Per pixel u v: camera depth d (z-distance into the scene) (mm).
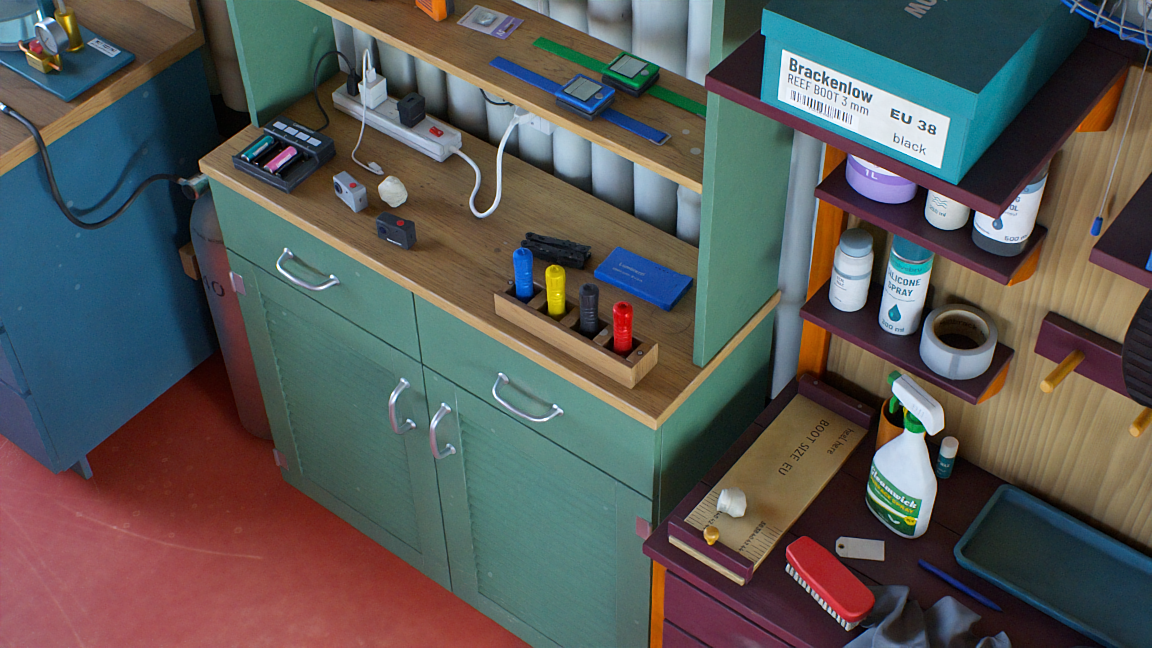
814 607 2197
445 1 2314
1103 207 1924
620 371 2272
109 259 3138
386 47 2722
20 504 3343
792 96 1672
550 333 2329
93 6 3097
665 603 2343
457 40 2294
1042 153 1639
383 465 2954
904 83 1561
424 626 3120
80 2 3107
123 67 2956
